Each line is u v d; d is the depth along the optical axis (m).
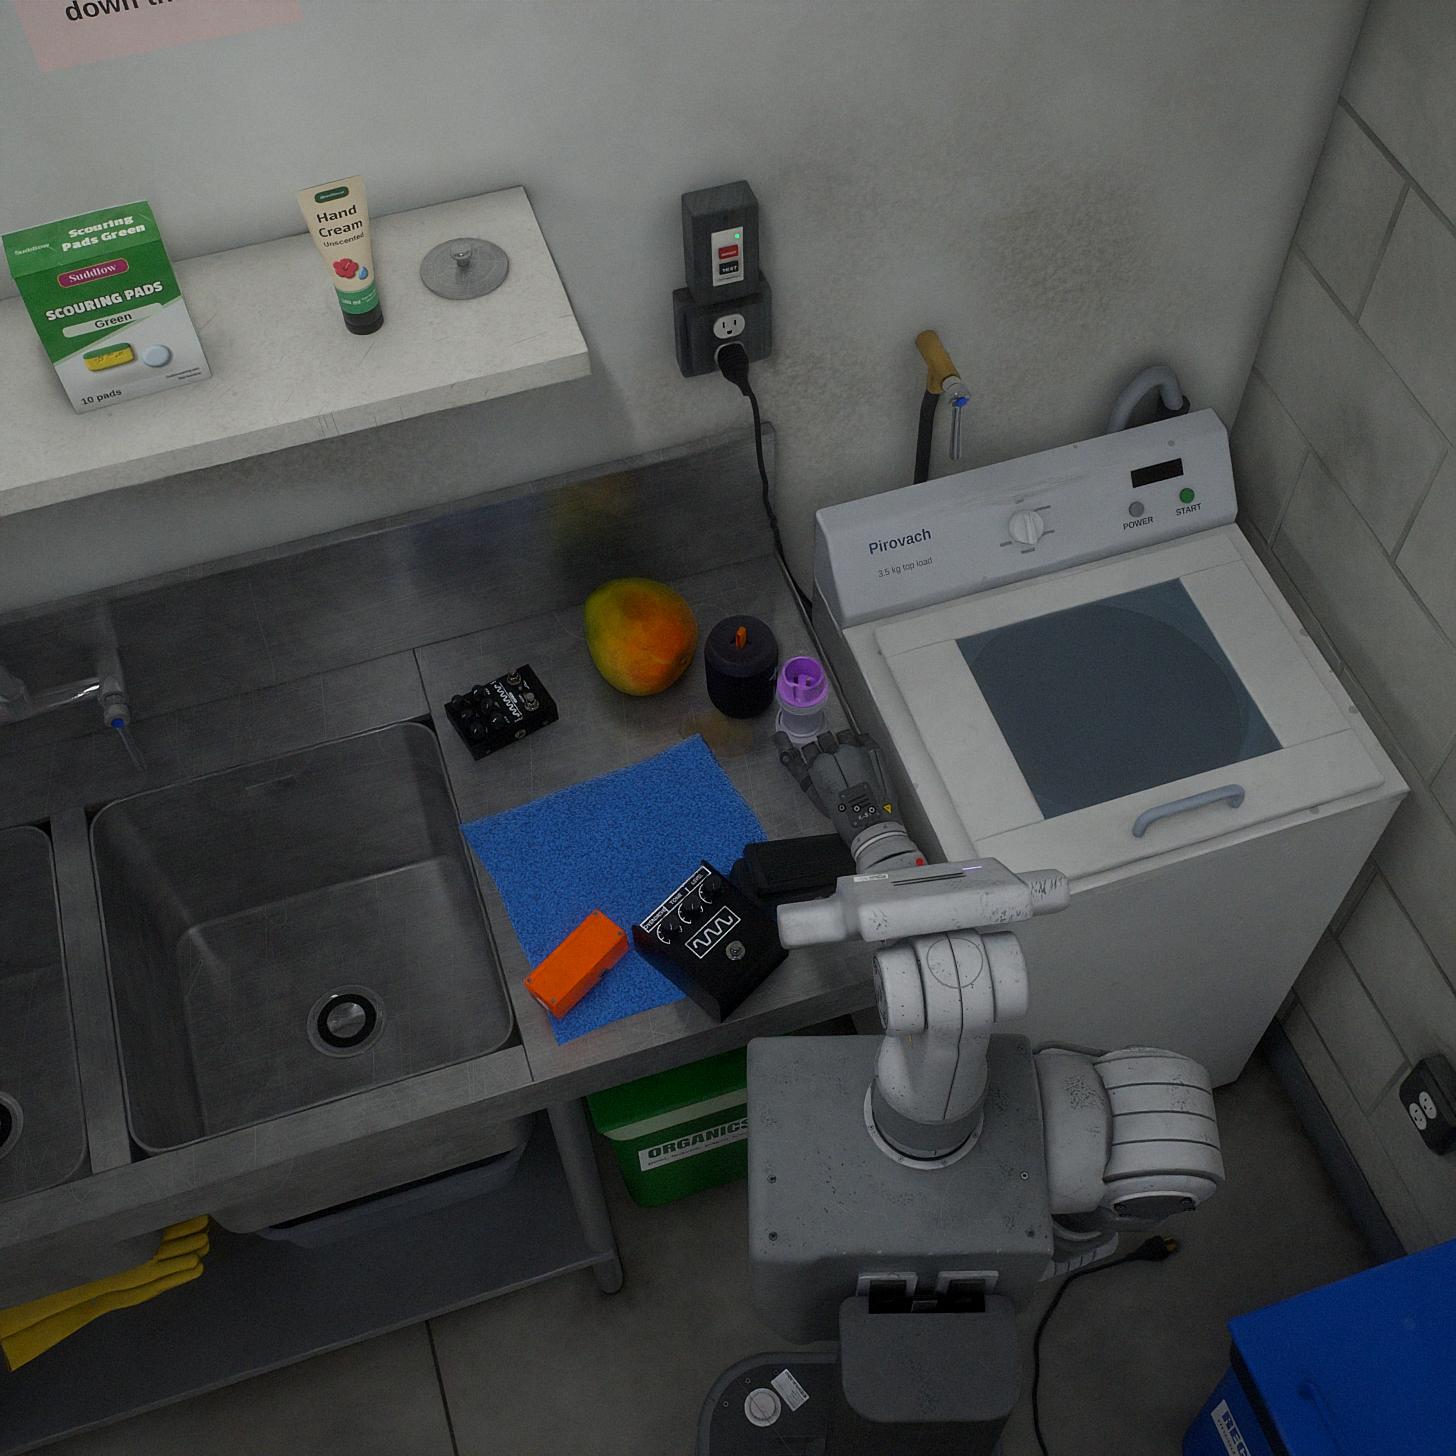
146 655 1.940
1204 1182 1.166
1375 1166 2.474
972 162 1.769
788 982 1.826
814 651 2.073
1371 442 1.982
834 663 2.182
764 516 2.093
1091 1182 1.165
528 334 1.499
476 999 2.148
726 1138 2.434
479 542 1.966
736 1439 2.189
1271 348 2.138
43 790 1.975
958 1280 1.134
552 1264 2.334
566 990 1.755
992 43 1.656
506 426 1.859
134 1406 2.237
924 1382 1.118
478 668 2.065
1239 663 2.035
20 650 1.870
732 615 2.105
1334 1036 2.487
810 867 1.838
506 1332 2.504
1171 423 2.141
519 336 1.497
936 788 1.961
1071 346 2.051
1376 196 1.846
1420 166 1.760
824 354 1.927
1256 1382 1.940
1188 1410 2.431
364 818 2.146
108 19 1.361
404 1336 2.502
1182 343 2.113
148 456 1.424
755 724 2.014
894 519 2.062
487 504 1.921
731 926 1.789
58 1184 1.714
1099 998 2.179
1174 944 2.110
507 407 1.837
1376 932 2.284
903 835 1.693
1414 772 2.086
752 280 1.751
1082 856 1.890
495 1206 2.380
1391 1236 2.474
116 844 2.006
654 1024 1.801
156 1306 2.309
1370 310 1.913
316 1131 1.739
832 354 1.931
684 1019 1.803
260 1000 2.151
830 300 1.863
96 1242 1.722
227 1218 1.932
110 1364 2.267
